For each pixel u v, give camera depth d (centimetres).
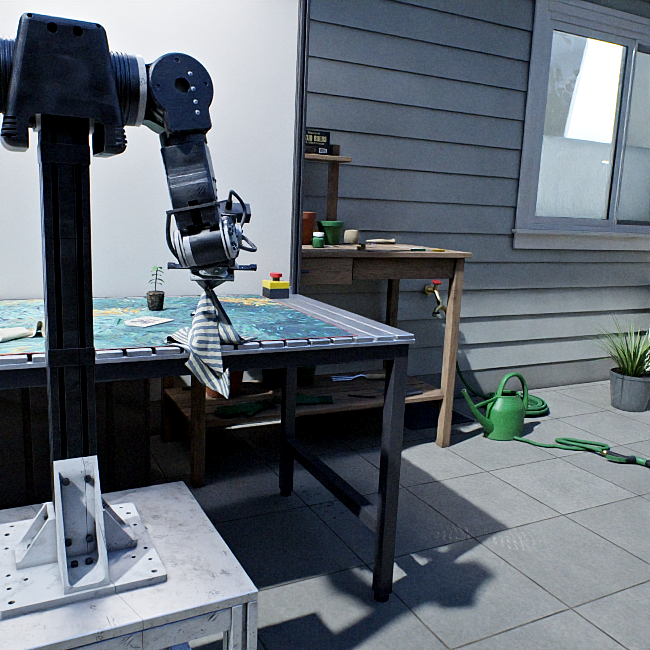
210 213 91.2
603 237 381.8
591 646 153.0
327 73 285.7
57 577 90.2
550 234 361.8
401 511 218.7
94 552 95.1
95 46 81.2
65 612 84.2
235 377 256.9
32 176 176.3
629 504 231.2
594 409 345.8
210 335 130.8
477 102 325.1
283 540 196.3
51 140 84.3
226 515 210.5
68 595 86.2
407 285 326.0
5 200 174.5
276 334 146.4
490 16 318.8
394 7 294.9
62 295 87.7
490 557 191.5
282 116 204.9
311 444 277.1
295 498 225.1
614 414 338.3
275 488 232.4
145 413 214.9
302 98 204.3
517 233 350.5
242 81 197.1
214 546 102.3
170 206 194.5
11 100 78.1
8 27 167.2
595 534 208.1
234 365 136.2
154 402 277.3
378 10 291.3
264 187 206.6
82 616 83.6
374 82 297.0
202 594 89.6
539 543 200.9
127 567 93.5
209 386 132.6
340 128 292.9
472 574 182.1
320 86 284.9
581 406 350.3
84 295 89.0
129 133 185.5
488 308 353.5
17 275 179.3
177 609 86.0
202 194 90.6
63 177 85.0
